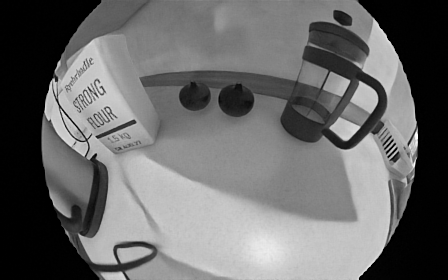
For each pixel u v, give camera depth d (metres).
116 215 0.087
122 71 0.089
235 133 0.189
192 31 0.218
